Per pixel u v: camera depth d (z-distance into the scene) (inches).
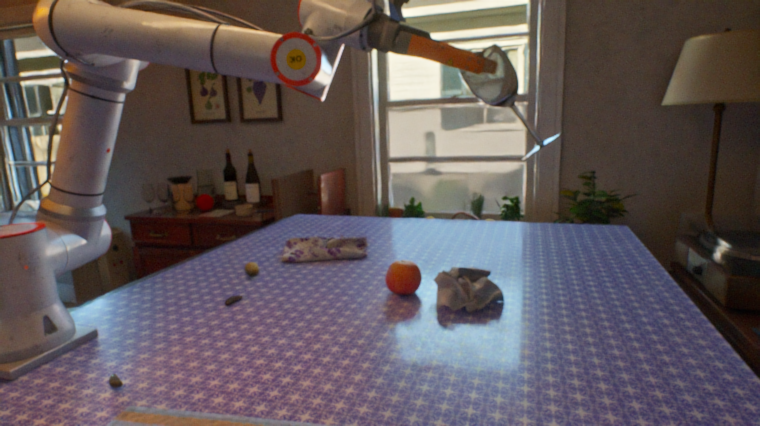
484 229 61.16
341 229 64.25
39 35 27.67
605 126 80.40
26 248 29.65
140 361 30.05
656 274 42.18
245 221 84.54
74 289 117.88
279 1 94.29
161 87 107.45
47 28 26.79
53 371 29.23
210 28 26.85
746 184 75.72
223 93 101.20
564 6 77.80
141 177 114.68
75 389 27.10
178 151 109.62
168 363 29.65
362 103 92.49
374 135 93.83
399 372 27.55
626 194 81.53
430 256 50.23
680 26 74.18
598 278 41.73
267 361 29.41
